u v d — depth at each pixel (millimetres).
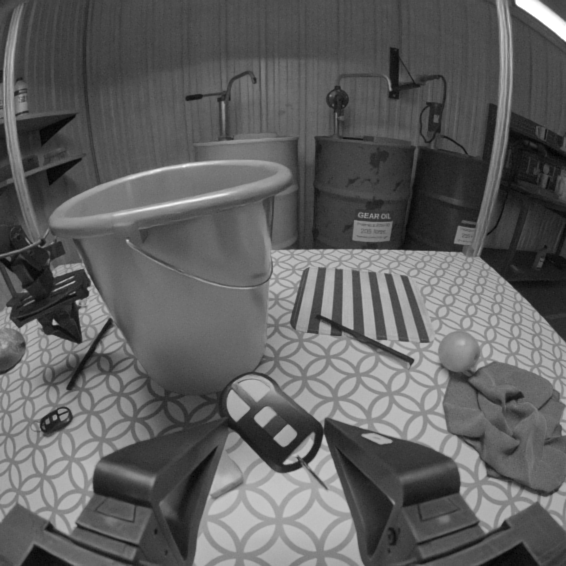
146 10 1022
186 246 214
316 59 1387
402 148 1157
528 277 1792
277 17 1189
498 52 1200
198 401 348
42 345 413
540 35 939
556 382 327
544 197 1335
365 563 67
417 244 1661
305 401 352
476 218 1358
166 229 197
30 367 363
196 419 324
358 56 1374
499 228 2165
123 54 1203
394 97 1522
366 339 443
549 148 1507
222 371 330
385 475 65
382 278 608
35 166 836
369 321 484
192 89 1455
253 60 1377
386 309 513
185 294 241
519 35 1027
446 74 1402
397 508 56
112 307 253
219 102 1292
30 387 327
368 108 1601
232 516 224
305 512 230
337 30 1257
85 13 870
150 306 239
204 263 232
